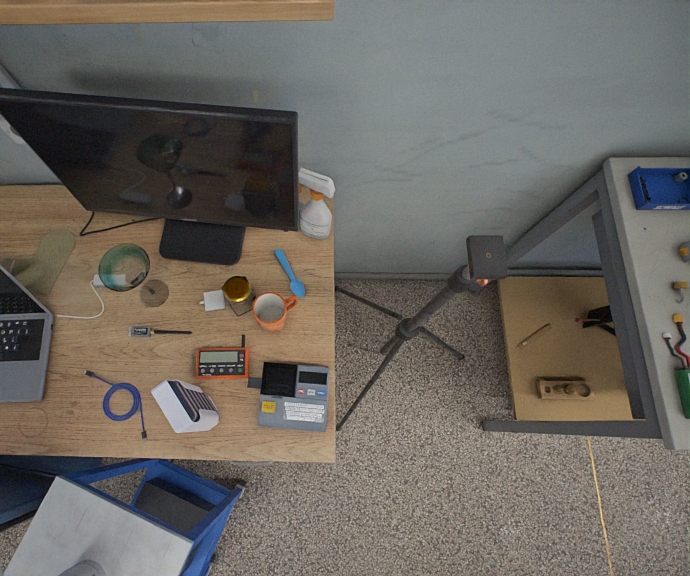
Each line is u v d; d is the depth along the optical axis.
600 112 0.814
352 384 1.636
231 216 0.861
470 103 0.797
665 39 0.660
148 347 0.940
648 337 0.806
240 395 0.904
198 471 1.561
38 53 0.705
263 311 0.950
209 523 0.960
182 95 0.790
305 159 0.975
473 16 0.628
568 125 0.850
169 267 0.995
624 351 0.968
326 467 1.552
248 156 0.674
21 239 1.028
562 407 1.396
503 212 1.199
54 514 0.825
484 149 0.928
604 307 1.418
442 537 1.474
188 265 0.995
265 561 1.469
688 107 0.798
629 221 0.874
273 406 0.843
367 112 0.824
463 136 0.888
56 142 0.703
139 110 0.608
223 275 0.985
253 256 0.996
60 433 0.892
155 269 0.994
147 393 0.911
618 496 1.495
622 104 0.793
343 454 1.563
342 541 1.480
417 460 1.550
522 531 1.472
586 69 0.717
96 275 0.979
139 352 0.938
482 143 0.909
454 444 1.562
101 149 0.705
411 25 0.644
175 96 0.793
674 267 0.842
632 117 0.826
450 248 1.449
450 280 0.777
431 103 0.798
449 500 1.508
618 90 0.760
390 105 0.805
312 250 0.996
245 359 0.902
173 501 1.236
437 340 1.301
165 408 0.680
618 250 0.899
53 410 0.906
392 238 1.379
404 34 0.659
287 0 0.340
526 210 1.186
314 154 0.956
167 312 0.963
